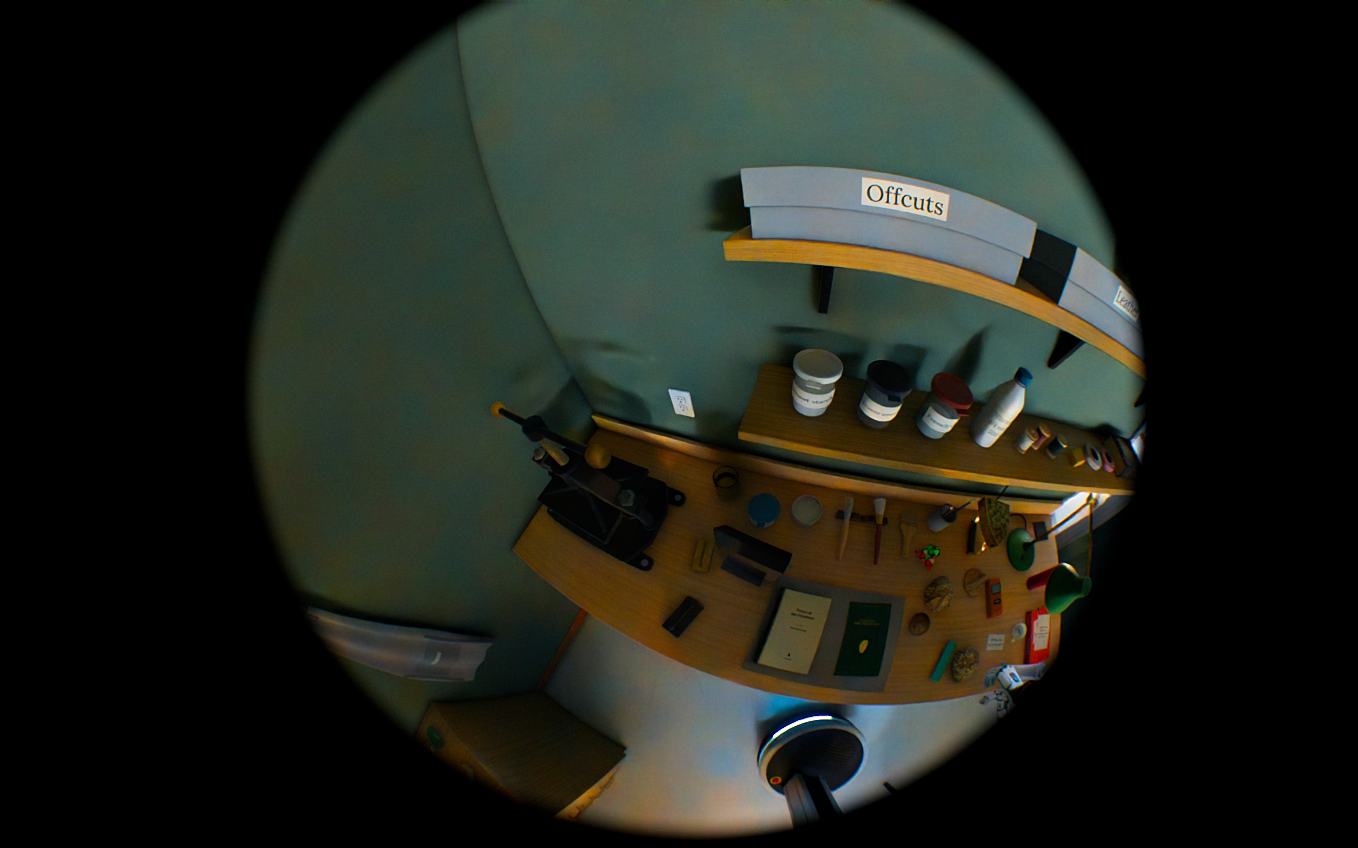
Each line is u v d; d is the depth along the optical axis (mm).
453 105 209
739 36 131
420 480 449
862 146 213
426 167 265
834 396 473
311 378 154
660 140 311
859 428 407
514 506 774
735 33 128
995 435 269
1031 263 115
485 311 597
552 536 780
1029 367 250
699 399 771
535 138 338
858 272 358
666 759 436
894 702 215
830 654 396
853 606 479
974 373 344
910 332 377
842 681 325
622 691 797
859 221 174
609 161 362
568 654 961
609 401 1008
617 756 393
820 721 451
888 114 155
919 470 331
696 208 392
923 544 537
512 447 762
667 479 917
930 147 158
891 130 172
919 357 397
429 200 322
